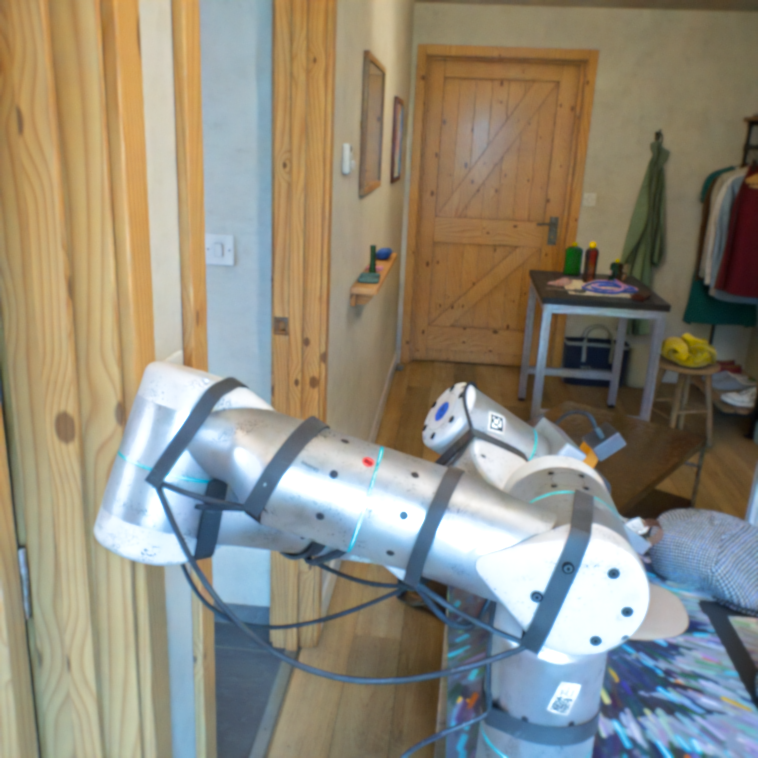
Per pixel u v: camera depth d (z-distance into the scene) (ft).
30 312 2.595
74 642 2.928
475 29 15.657
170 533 2.310
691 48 15.354
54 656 3.014
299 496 2.207
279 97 6.178
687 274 16.651
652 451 9.388
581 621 2.199
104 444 2.715
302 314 6.676
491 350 17.873
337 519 2.215
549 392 16.250
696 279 15.596
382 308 13.249
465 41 15.742
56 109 2.378
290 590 7.496
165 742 3.261
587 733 2.615
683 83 15.554
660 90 15.636
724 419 15.086
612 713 3.477
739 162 15.882
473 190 16.859
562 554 2.144
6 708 2.904
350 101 7.643
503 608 2.630
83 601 2.867
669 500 10.216
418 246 17.216
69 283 2.537
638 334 16.452
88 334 2.597
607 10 15.308
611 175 16.214
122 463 2.319
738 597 4.216
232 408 2.326
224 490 2.411
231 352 7.232
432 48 15.798
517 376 17.278
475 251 17.304
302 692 7.146
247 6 6.322
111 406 2.668
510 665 2.582
